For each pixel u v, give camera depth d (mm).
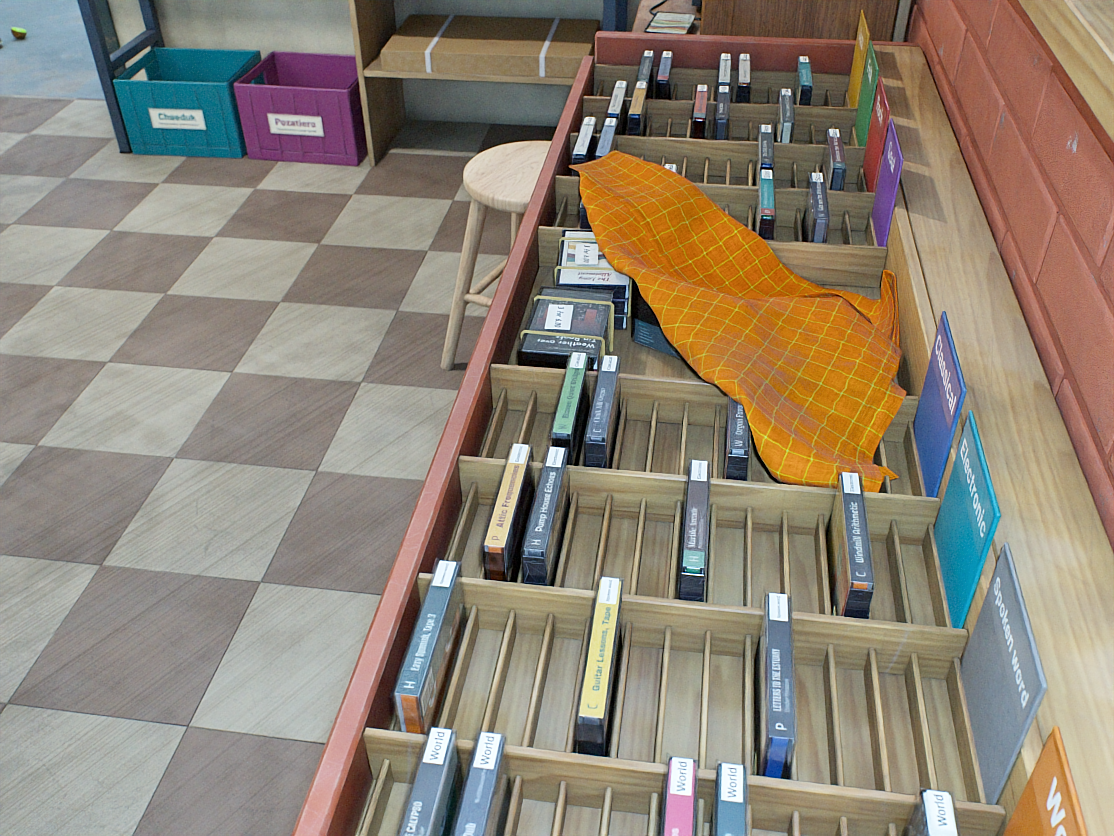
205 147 3236
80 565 1865
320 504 1985
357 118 3142
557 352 883
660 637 686
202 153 3250
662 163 1243
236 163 3221
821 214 1037
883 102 1111
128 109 3186
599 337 894
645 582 741
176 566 1860
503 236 2825
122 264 2727
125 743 1569
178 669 1678
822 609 701
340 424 2184
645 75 1351
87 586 1824
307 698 1630
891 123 1053
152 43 3360
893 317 956
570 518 760
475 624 693
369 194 3038
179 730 1586
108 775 1526
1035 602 611
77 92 3715
